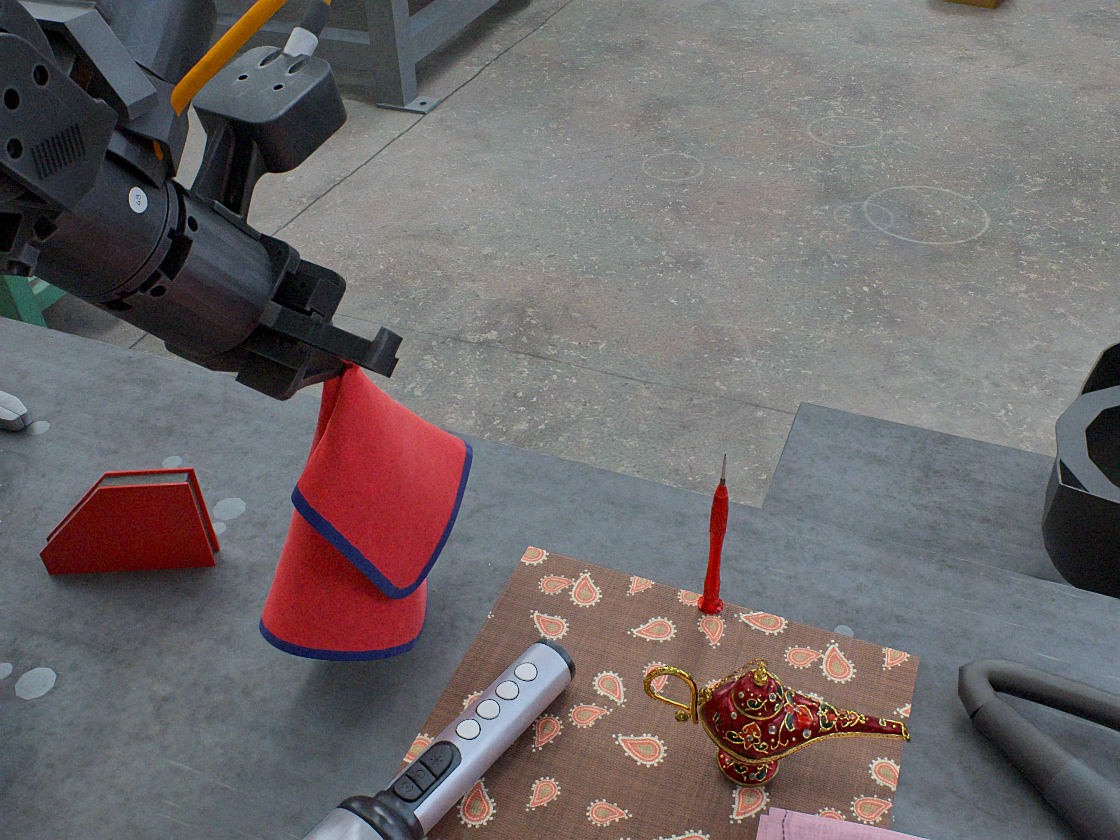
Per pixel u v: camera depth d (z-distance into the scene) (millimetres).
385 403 563
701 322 2294
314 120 434
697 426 2025
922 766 583
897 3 3827
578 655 644
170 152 371
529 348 2233
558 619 666
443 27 3294
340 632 595
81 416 836
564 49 3549
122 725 615
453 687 628
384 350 422
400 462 572
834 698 616
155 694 631
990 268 2437
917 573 691
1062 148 2902
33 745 605
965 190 2728
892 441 1066
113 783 586
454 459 630
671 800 569
